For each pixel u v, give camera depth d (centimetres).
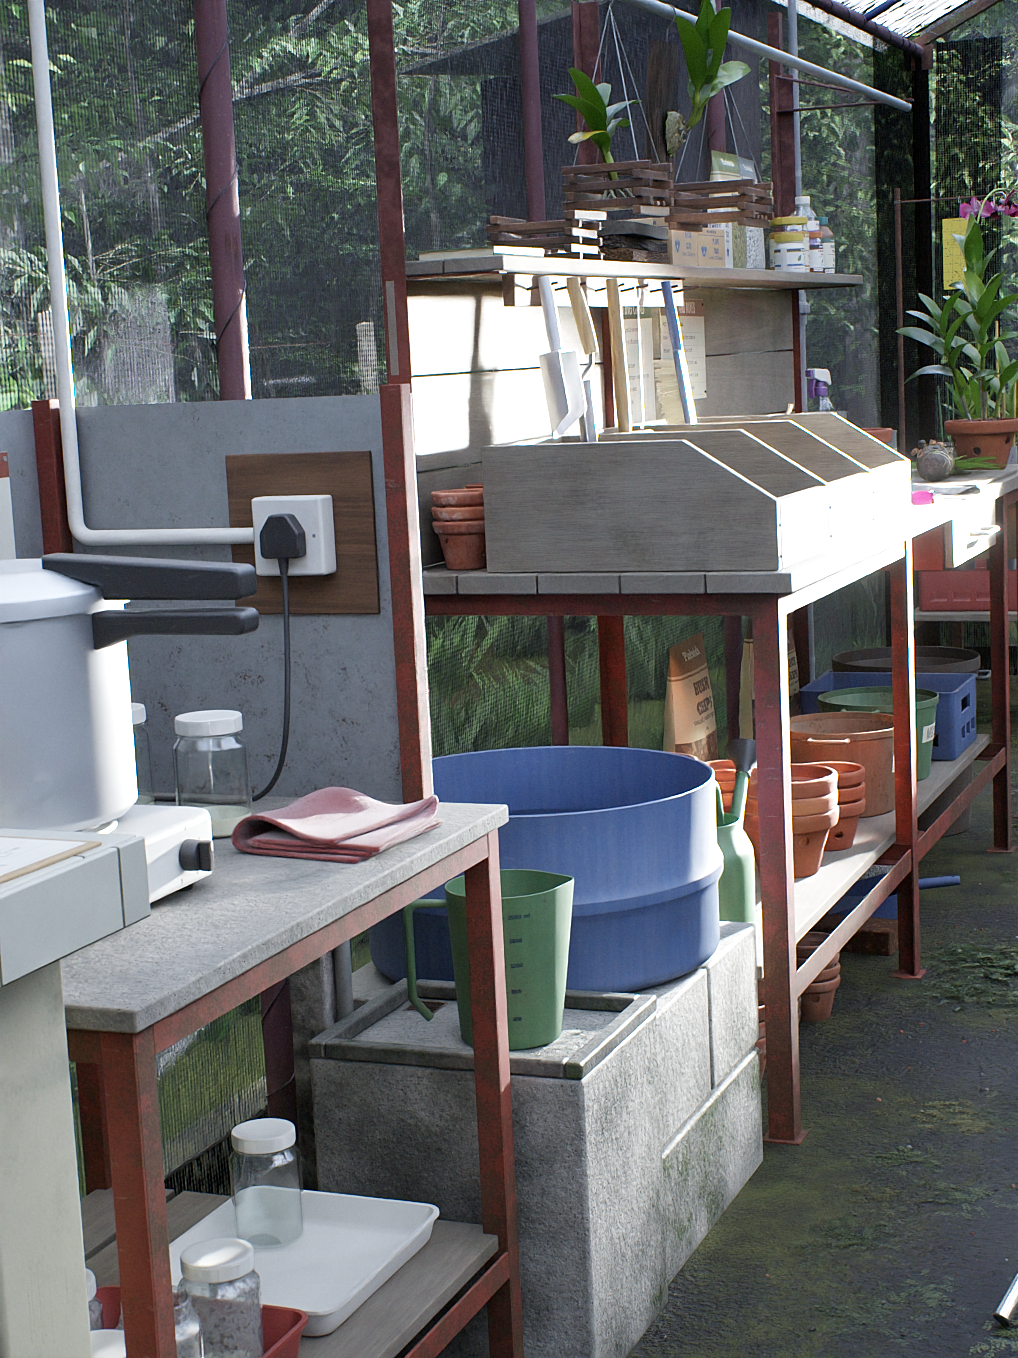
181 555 250.4
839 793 392.0
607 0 458.1
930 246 740.6
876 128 685.9
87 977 179.6
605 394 417.0
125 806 198.2
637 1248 263.7
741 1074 309.8
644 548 321.0
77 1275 166.4
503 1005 242.0
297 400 241.9
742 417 404.1
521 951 254.7
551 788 323.9
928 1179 311.1
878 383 696.4
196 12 299.7
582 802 323.3
